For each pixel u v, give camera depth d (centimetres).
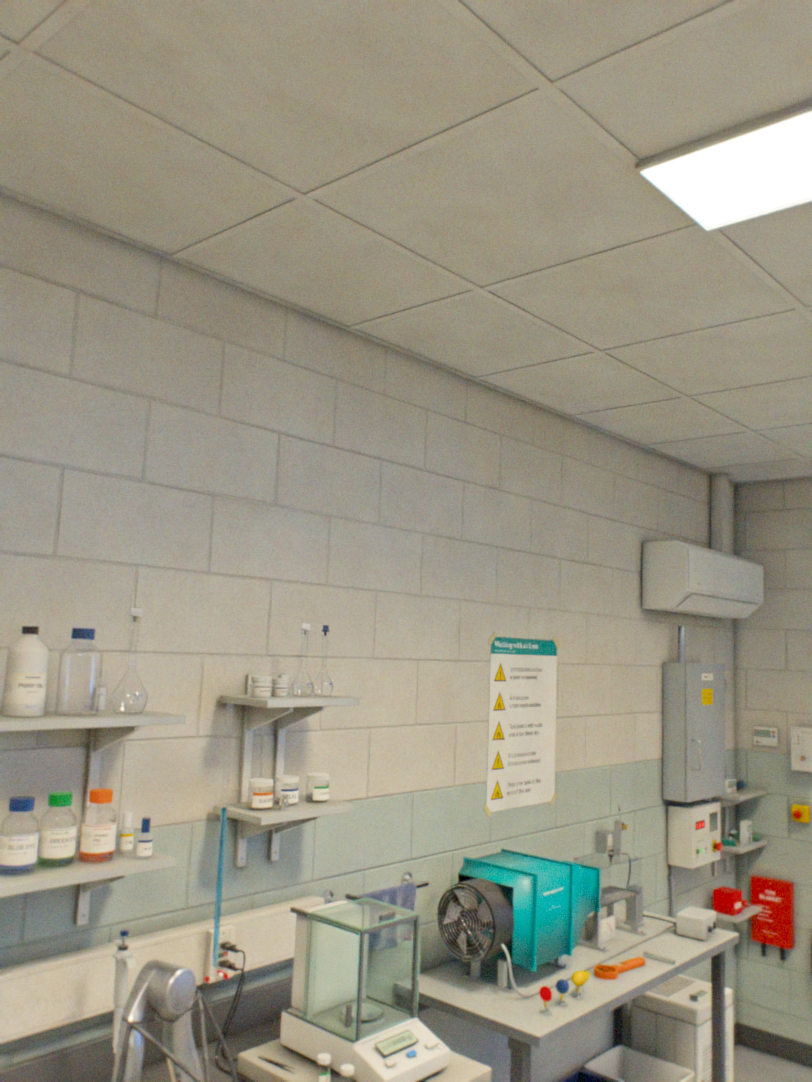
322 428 260.8
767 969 441.6
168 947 209.0
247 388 241.2
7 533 191.4
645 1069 336.3
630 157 170.8
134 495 214.3
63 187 191.6
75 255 206.3
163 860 192.2
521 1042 238.9
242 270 230.7
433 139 167.5
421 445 293.0
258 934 228.3
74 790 199.4
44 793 194.3
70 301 204.8
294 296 246.6
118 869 184.4
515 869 273.8
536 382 316.0
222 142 171.9
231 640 233.0
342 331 268.9
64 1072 191.9
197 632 225.4
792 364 286.3
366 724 267.7
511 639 324.0
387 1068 189.4
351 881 259.8
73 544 202.3
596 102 154.8
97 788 202.1
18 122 167.9
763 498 470.1
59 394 201.7
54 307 201.9
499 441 325.2
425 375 296.3
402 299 245.7
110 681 207.2
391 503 280.9
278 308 250.8
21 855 175.1
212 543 230.2
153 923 212.1
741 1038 445.4
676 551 388.6
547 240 207.2
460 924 266.3
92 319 208.6
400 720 278.7
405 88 153.1
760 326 255.0
